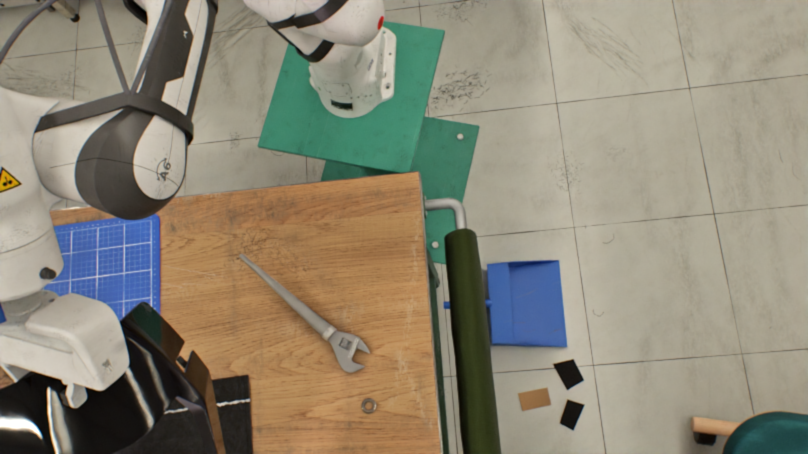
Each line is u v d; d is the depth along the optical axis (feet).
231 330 3.754
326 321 3.706
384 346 3.635
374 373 3.605
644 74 6.810
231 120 7.206
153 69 1.995
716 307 6.165
